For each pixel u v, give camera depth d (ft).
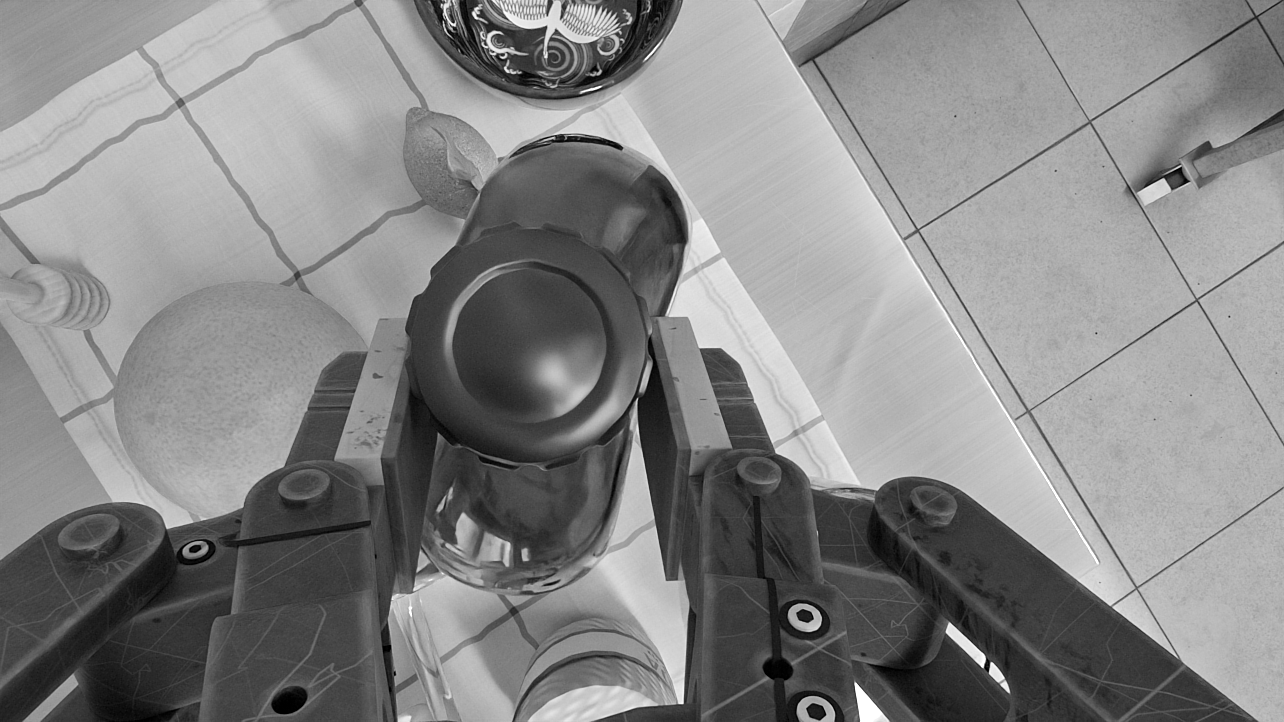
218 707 0.199
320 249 1.022
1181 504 4.303
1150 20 4.317
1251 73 4.361
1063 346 4.260
